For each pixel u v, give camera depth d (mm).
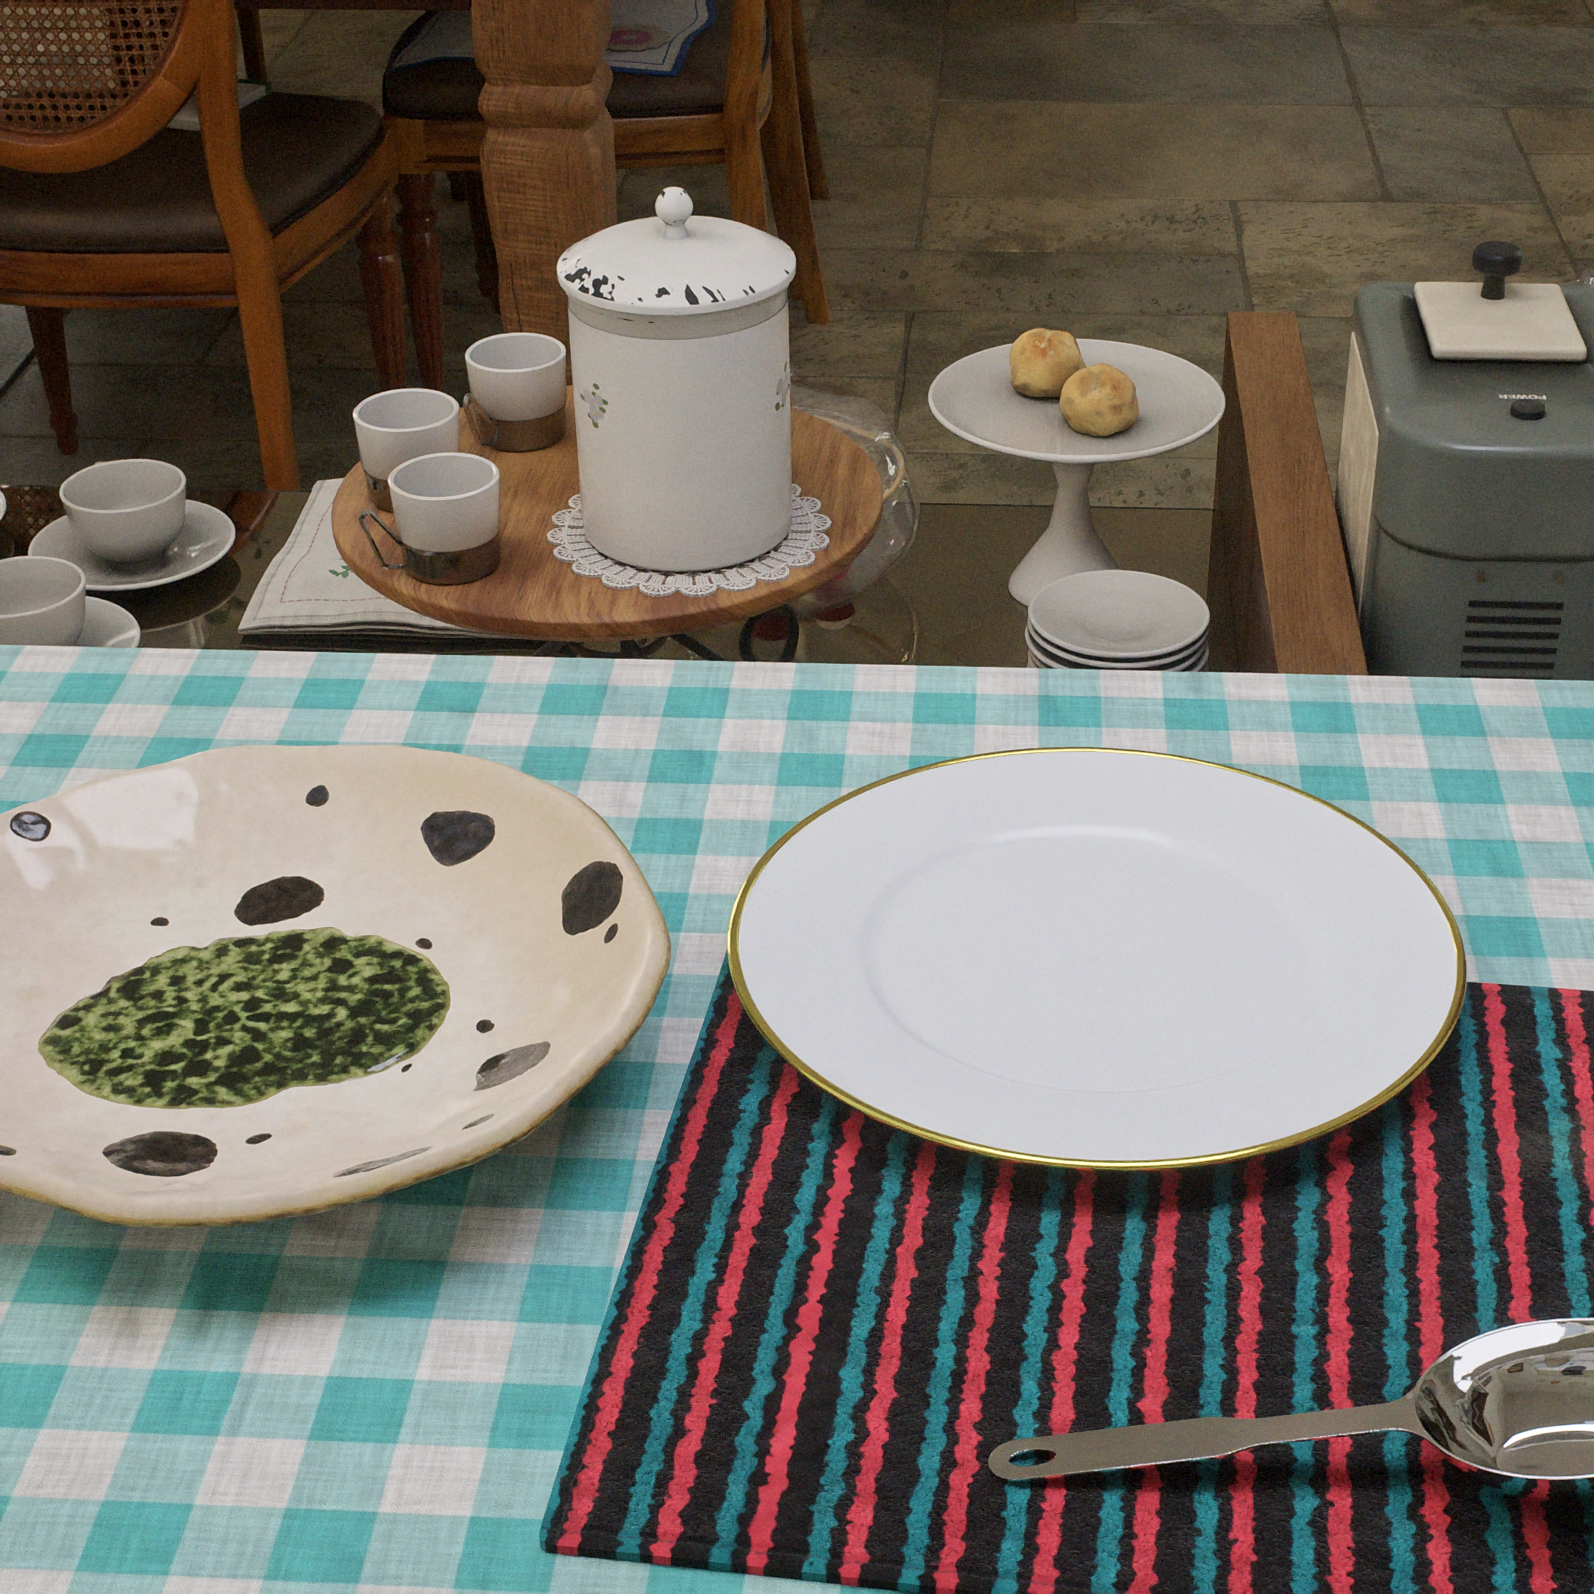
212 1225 825
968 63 4700
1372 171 4194
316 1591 754
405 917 1001
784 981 963
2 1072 924
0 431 3425
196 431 3417
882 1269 858
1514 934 1018
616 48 3186
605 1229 882
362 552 1558
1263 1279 852
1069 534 1895
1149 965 983
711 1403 809
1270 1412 803
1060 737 1146
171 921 1000
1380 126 4381
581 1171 907
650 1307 845
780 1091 937
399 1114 900
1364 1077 911
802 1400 810
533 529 1580
